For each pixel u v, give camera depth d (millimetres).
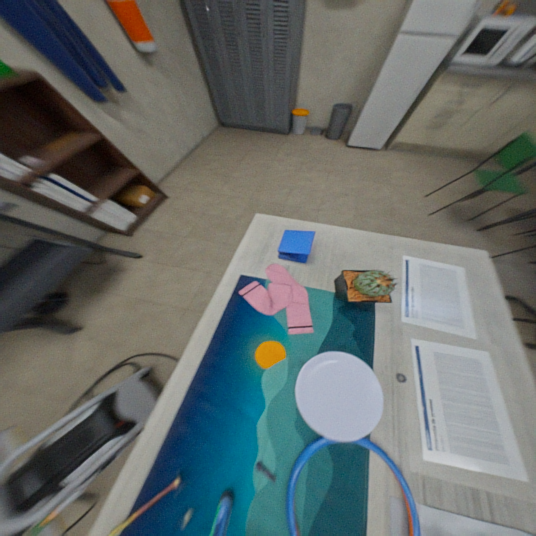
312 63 1941
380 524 262
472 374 362
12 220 841
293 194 1870
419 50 1430
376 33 1651
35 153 971
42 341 1101
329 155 2273
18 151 956
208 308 415
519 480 289
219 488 274
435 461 296
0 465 561
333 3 1537
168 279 1337
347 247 517
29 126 965
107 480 820
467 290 457
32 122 970
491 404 338
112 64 1226
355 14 1571
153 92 1549
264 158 2194
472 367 368
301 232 443
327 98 2233
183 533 251
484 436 314
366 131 2130
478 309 433
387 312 423
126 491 270
